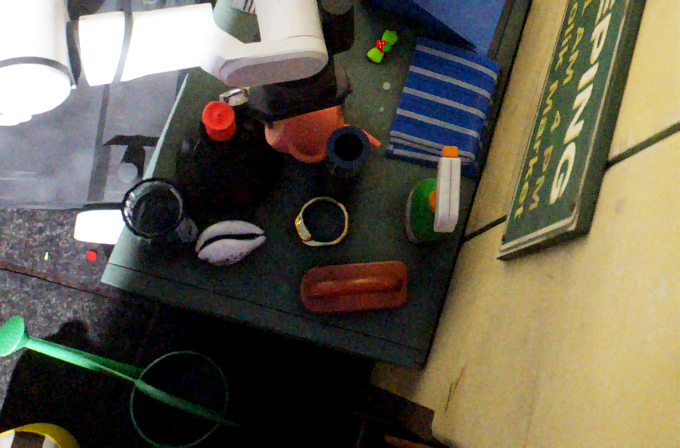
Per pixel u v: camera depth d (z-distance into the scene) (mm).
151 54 1033
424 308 1354
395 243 1370
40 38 968
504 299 1000
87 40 1009
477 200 1391
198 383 2039
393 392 1561
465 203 1411
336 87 1250
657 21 796
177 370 2036
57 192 1928
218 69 1051
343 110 1407
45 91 970
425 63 1451
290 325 1305
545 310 829
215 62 1045
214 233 1277
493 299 1053
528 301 898
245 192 1316
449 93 1447
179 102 1353
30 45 957
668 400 523
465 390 1034
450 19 1484
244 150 1286
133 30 1027
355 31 1445
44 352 1804
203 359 2054
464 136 1433
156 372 2025
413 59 1448
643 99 759
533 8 1496
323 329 1314
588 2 1030
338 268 1303
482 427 906
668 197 630
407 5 1417
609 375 624
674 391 519
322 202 1362
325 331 1314
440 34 1477
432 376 1260
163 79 2020
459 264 1354
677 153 641
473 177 1425
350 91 1286
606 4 942
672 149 654
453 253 1386
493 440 851
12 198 1905
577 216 782
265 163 1332
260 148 1301
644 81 773
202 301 1287
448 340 1235
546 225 873
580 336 711
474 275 1213
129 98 1993
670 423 511
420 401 1284
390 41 1445
